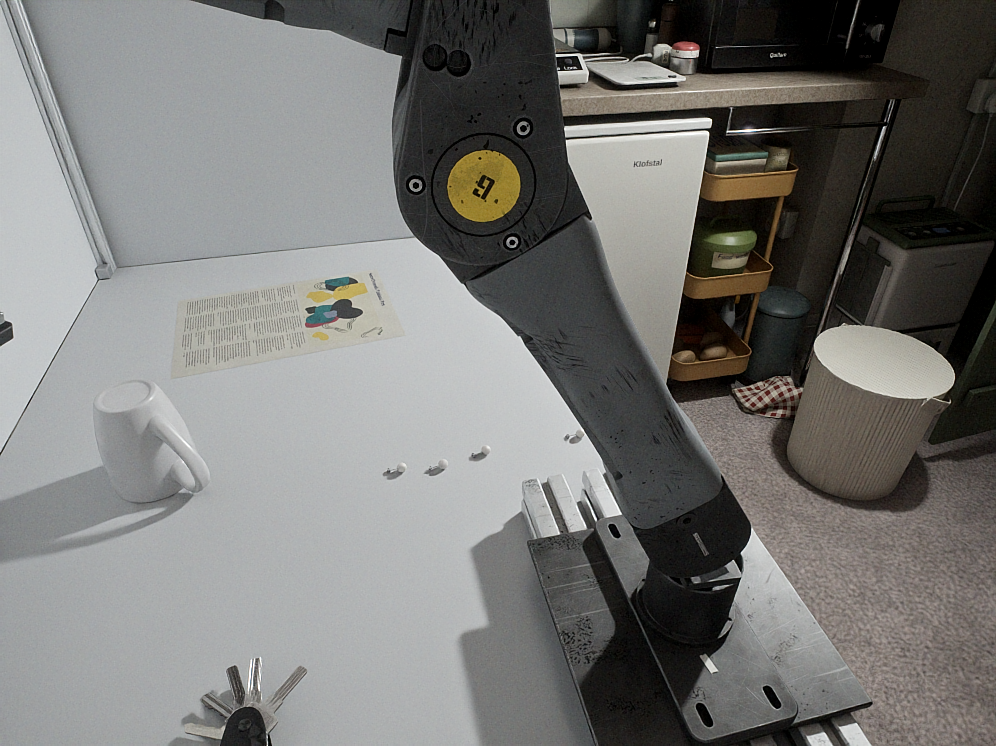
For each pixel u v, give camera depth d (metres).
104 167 0.972
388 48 0.218
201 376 0.812
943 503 1.620
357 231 1.118
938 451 1.775
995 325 1.488
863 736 0.415
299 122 0.999
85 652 0.509
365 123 1.021
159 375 0.814
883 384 1.466
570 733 0.459
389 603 0.546
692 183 1.457
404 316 0.927
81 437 0.719
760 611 0.484
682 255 1.560
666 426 0.336
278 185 1.045
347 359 0.840
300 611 0.540
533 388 0.788
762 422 1.882
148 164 0.983
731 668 0.437
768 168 1.581
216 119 0.970
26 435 0.722
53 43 0.870
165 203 1.021
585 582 0.507
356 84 0.986
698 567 0.407
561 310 0.284
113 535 0.606
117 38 0.884
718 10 1.395
